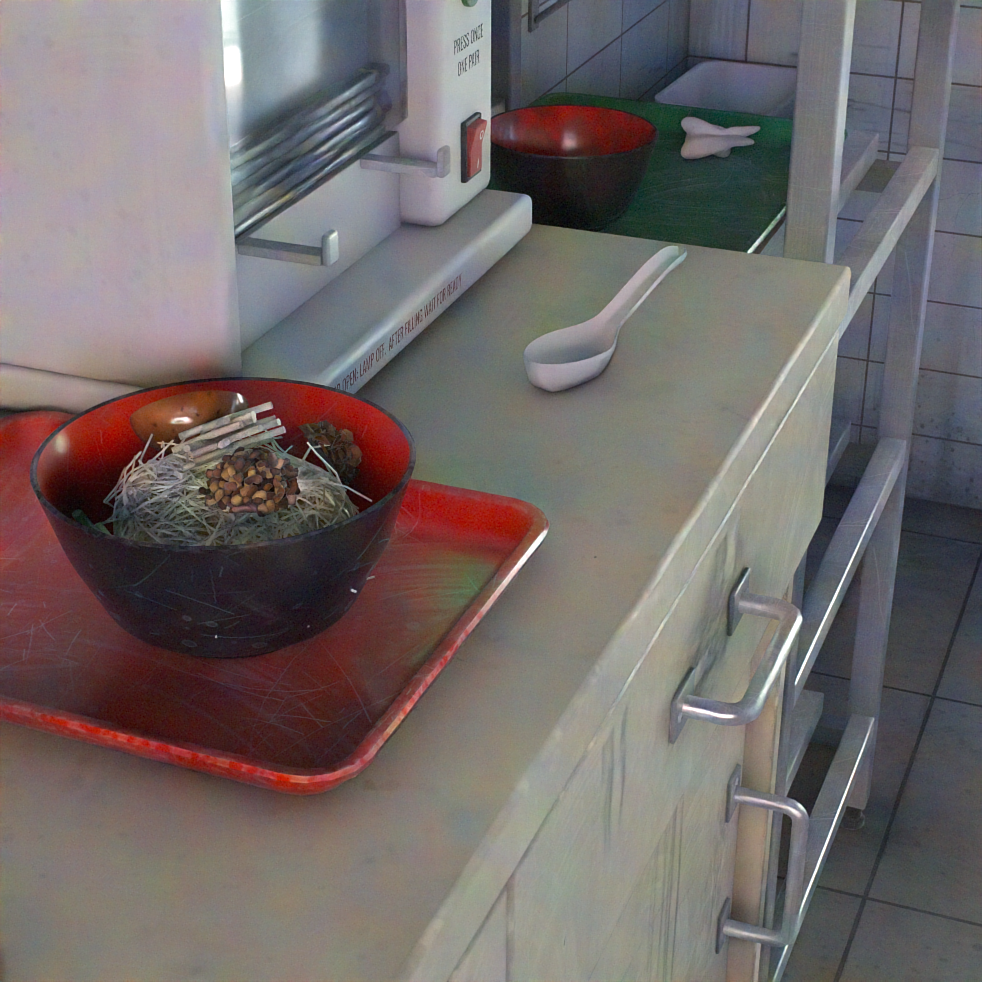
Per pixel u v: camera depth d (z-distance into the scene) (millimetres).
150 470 850
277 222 1039
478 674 818
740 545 1069
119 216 942
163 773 755
